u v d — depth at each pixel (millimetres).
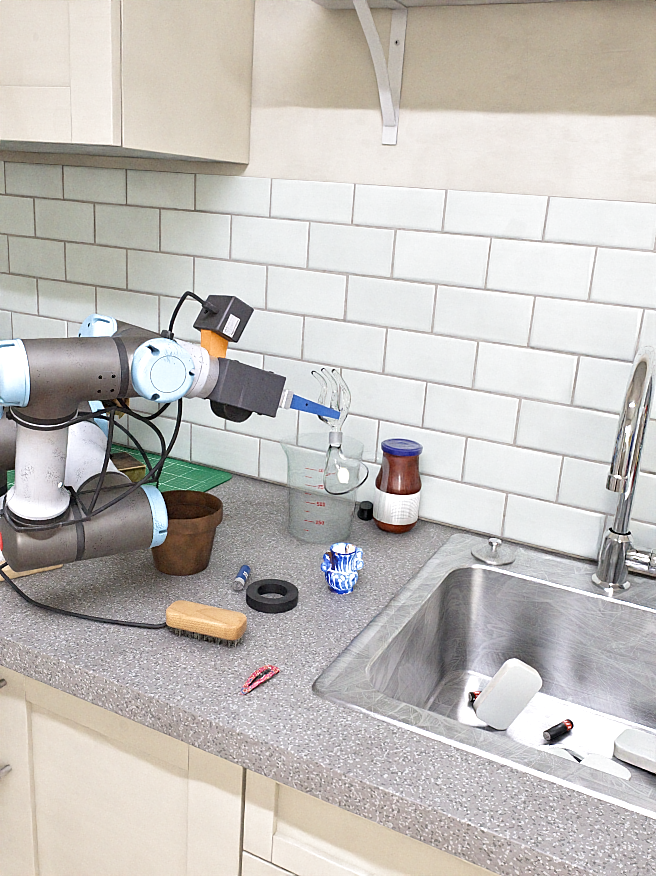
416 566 1155
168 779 906
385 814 718
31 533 832
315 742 766
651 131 1049
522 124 1118
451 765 748
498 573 1159
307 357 1347
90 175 1461
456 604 1173
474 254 1181
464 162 1166
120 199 1443
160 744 887
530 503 1232
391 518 1247
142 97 1065
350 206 1251
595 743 1063
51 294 1570
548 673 1151
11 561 843
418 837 707
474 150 1156
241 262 1364
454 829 688
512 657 1171
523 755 766
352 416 1336
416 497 1251
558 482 1206
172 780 903
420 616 1047
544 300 1152
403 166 1207
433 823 696
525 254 1149
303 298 1325
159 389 778
